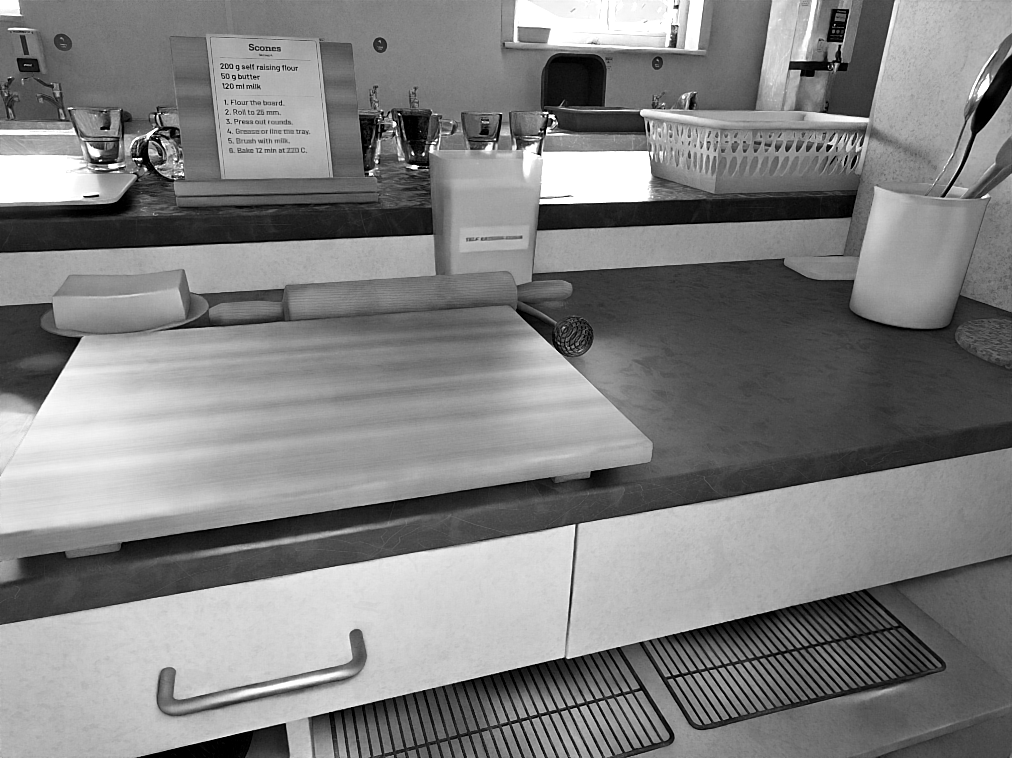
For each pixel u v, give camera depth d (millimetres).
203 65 963
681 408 657
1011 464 709
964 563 751
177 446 506
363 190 992
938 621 1097
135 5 2941
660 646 1035
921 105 1065
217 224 904
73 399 569
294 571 473
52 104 2853
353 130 1027
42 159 1292
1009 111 942
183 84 957
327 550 475
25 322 810
